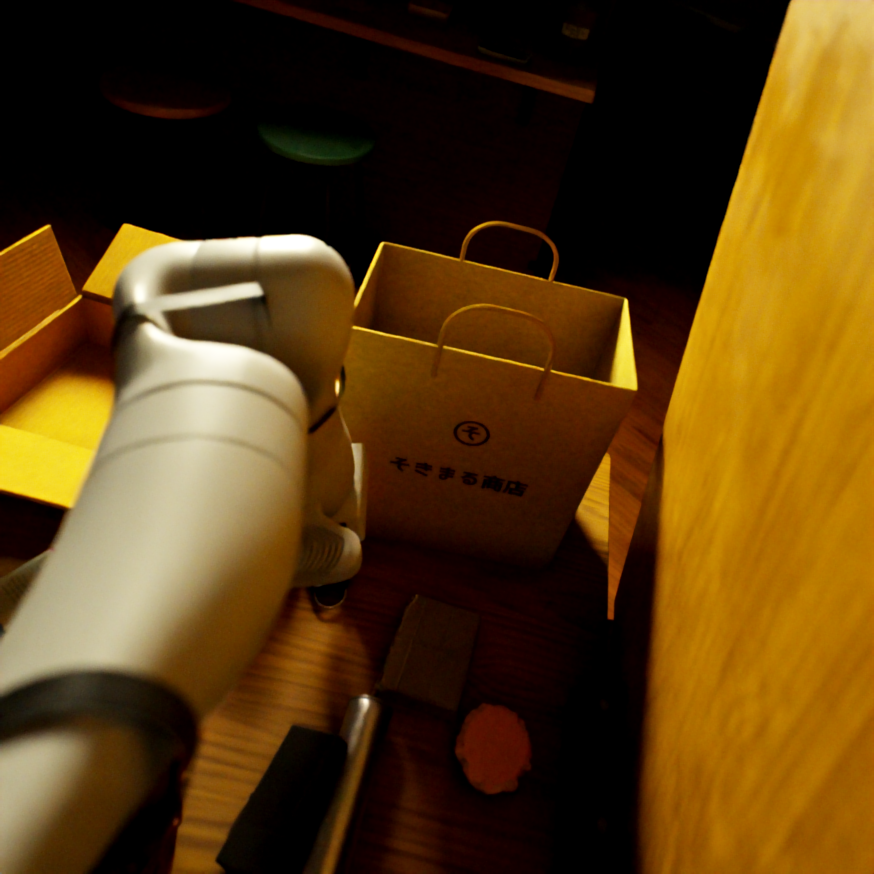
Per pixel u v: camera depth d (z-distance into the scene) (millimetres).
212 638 179
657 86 3924
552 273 587
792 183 289
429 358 499
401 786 496
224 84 1876
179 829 459
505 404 522
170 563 182
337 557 406
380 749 490
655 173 3655
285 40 1977
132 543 186
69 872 144
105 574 178
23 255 638
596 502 731
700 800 301
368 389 523
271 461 229
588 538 693
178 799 174
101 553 184
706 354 399
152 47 2046
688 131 3621
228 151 2209
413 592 607
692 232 3202
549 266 2686
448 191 2178
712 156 3465
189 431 221
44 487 500
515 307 611
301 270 309
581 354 637
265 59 2017
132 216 1987
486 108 2005
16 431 567
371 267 550
